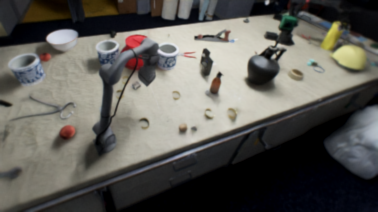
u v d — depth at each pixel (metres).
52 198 0.793
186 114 1.122
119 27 3.646
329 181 1.618
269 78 1.252
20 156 0.874
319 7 3.997
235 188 1.531
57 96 1.172
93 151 0.913
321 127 2.062
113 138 0.868
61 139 0.951
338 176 1.656
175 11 3.936
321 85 1.411
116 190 1.065
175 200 1.440
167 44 1.465
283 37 1.870
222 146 1.262
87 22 3.733
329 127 2.068
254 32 2.054
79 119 1.051
